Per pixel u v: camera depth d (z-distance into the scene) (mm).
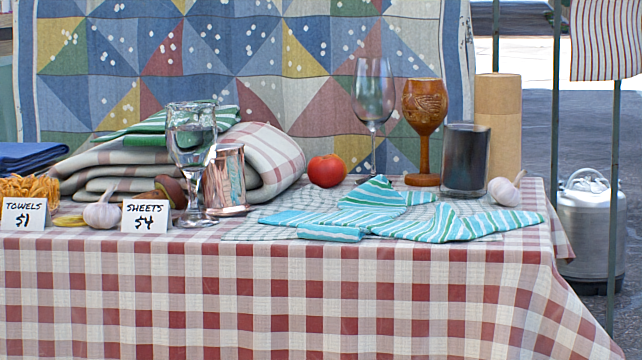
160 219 1763
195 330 1706
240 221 1838
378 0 2296
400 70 2297
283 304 1680
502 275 1620
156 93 2367
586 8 2239
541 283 1617
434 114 2096
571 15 2247
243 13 2337
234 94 2372
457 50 2281
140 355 1719
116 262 1711
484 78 2050
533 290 1618
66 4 2396
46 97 2427
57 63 2418
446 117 2307
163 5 2334
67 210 1941
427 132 2124
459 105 2298
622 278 4187
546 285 1616
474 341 1635
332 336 1671
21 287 1739
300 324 1680
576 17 2245
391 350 1661
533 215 1825
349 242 1685
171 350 1707
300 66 2305
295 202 1983
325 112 2341
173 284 1701
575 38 2252
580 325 1604
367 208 1896
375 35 2313
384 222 1773
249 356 1691
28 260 1732
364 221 1758
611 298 2511
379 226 1747
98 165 2018
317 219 1798
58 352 1741
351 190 2074
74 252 1719
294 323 1682
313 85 2323
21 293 1739
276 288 1678
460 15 2269
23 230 1788
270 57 2358
